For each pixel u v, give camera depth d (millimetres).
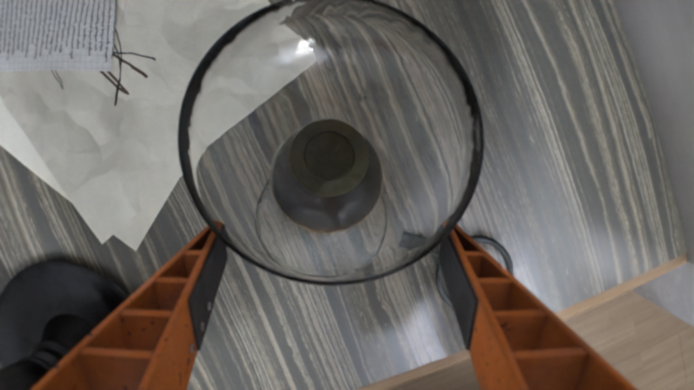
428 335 378
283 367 382
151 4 342
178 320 117
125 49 347
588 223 365
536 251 368
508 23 344
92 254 371
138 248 370
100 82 350
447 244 160
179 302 122
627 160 358
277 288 373
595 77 349
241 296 374
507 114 354
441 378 1319
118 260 371
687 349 1310
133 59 347
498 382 109
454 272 150
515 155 358
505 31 345
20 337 379
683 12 269
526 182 361
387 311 375
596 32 344
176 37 345
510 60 348
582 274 371
